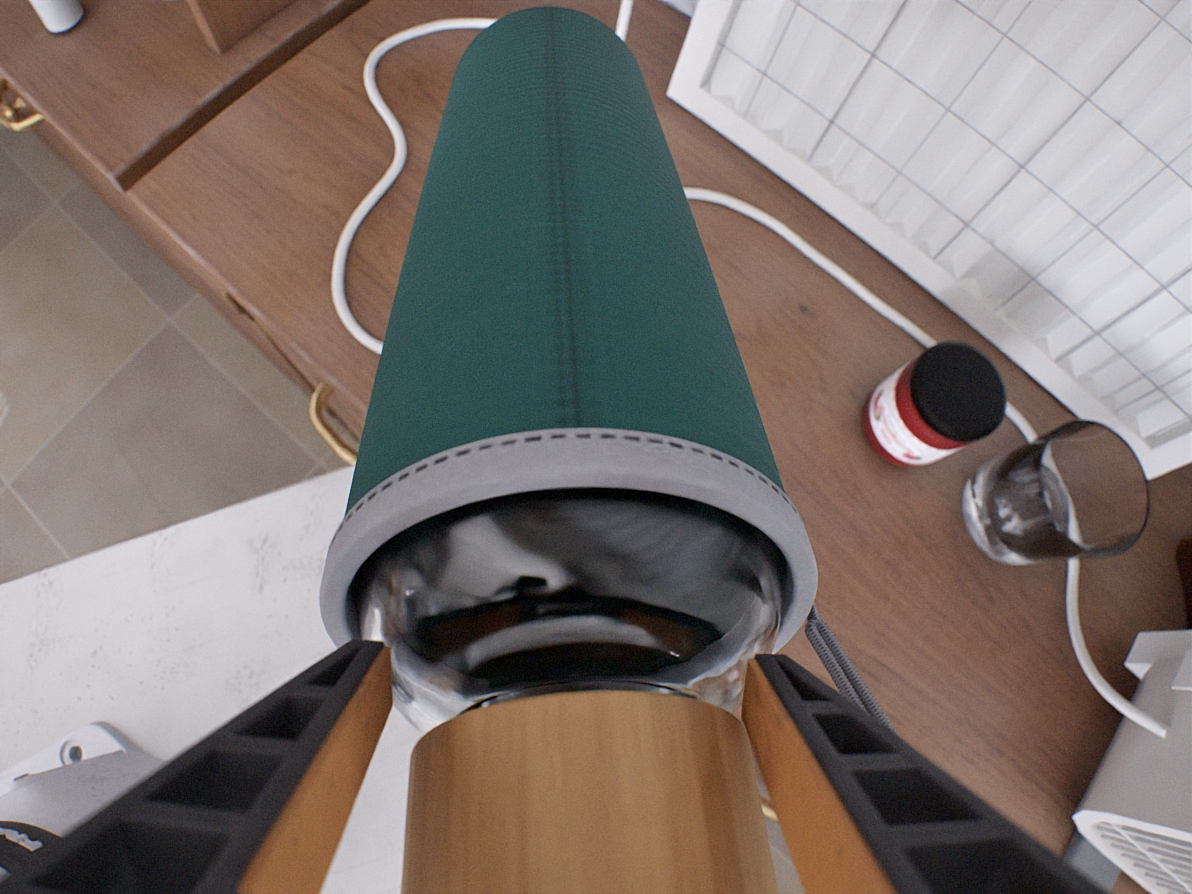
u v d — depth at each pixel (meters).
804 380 0.489
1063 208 0.416
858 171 0.500
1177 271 0.383
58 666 0.349
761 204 0.527
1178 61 0.308
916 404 0.411
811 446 0.476
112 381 1.274
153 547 0.373
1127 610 0.468
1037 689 0.445
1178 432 0.459
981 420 0.407
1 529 1.170
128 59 0.521
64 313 1.300
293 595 0.376
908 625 0.448
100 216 1.367
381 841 0.346
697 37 0.487
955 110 0.420
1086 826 0.386
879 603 0.450
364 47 0.532
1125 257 0.405
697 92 0.524
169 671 0.356
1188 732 0.330
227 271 0.466
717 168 0.532
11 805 0.251
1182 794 0.306
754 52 0.483
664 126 0.538
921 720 0.432
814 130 0.502
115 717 0.346
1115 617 0.465
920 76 0.416
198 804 0.060
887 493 0.472
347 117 0.511
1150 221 0.385
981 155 0.420
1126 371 0.459
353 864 0.341
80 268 1.330
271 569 0.378
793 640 0.438
